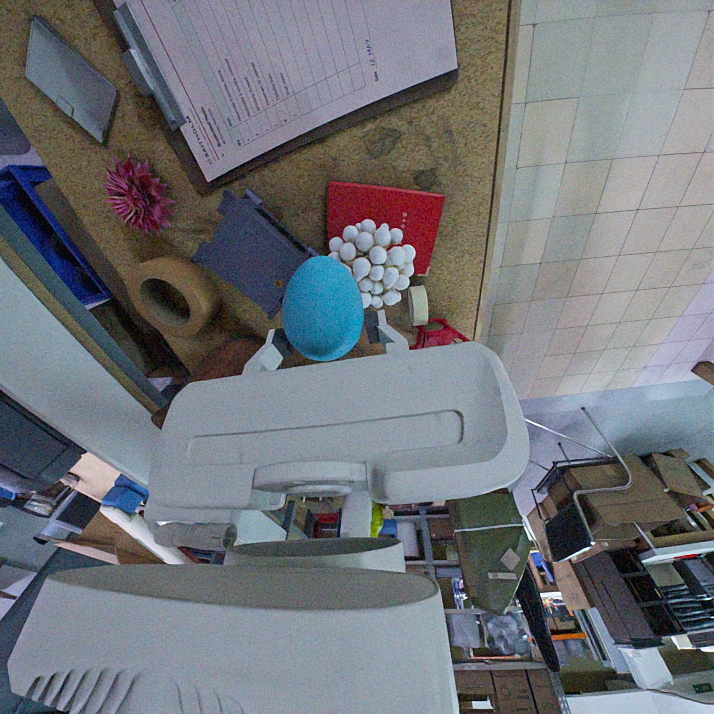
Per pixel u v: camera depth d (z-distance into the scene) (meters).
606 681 4.126
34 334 0.257
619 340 1.247
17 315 0.242
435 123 0.217
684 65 0.578
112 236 0.293
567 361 1.360
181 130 0.220
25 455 0.292
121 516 0.486
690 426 1.742
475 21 0.169
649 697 3.174
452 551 3.033
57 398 0.275
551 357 1.347
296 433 0.110
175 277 0.280
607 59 0.599
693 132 0.676
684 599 1.706
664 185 0.786
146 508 0.111
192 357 0.427
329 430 0.108
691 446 1.940
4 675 1.292
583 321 1.187
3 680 1.280
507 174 0.822
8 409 0.279
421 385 0.111
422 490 0.076
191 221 0.282
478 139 0.222
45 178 0.546
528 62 0.627
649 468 1.983
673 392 1.492
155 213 0.265
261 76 0.196
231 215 0.230
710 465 2.014
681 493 1.816
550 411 1.655
